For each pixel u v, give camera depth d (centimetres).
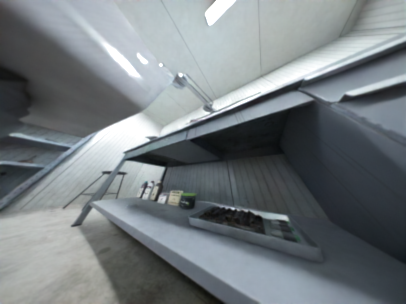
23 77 13.0
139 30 122.1
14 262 35.7
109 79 14.1
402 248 20.5
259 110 35.2
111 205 64.3
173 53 143.0
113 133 190.3
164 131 281.7
